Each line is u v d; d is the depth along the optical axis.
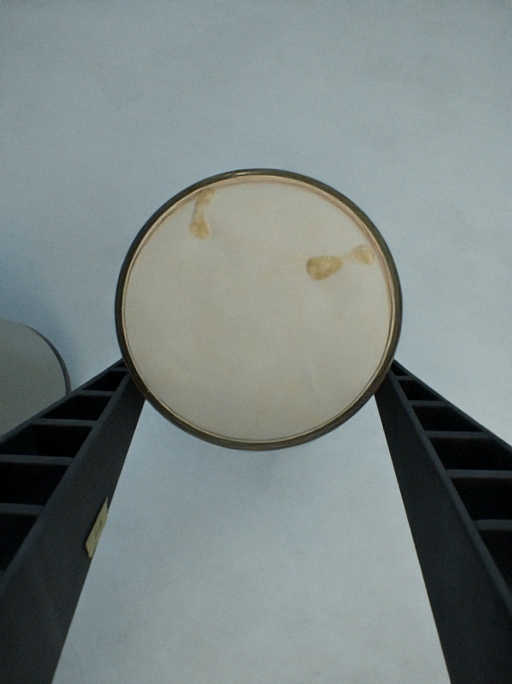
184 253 0.108
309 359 0.104
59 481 0.085
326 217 0.109
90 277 0.267
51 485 0.085
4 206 0.274
